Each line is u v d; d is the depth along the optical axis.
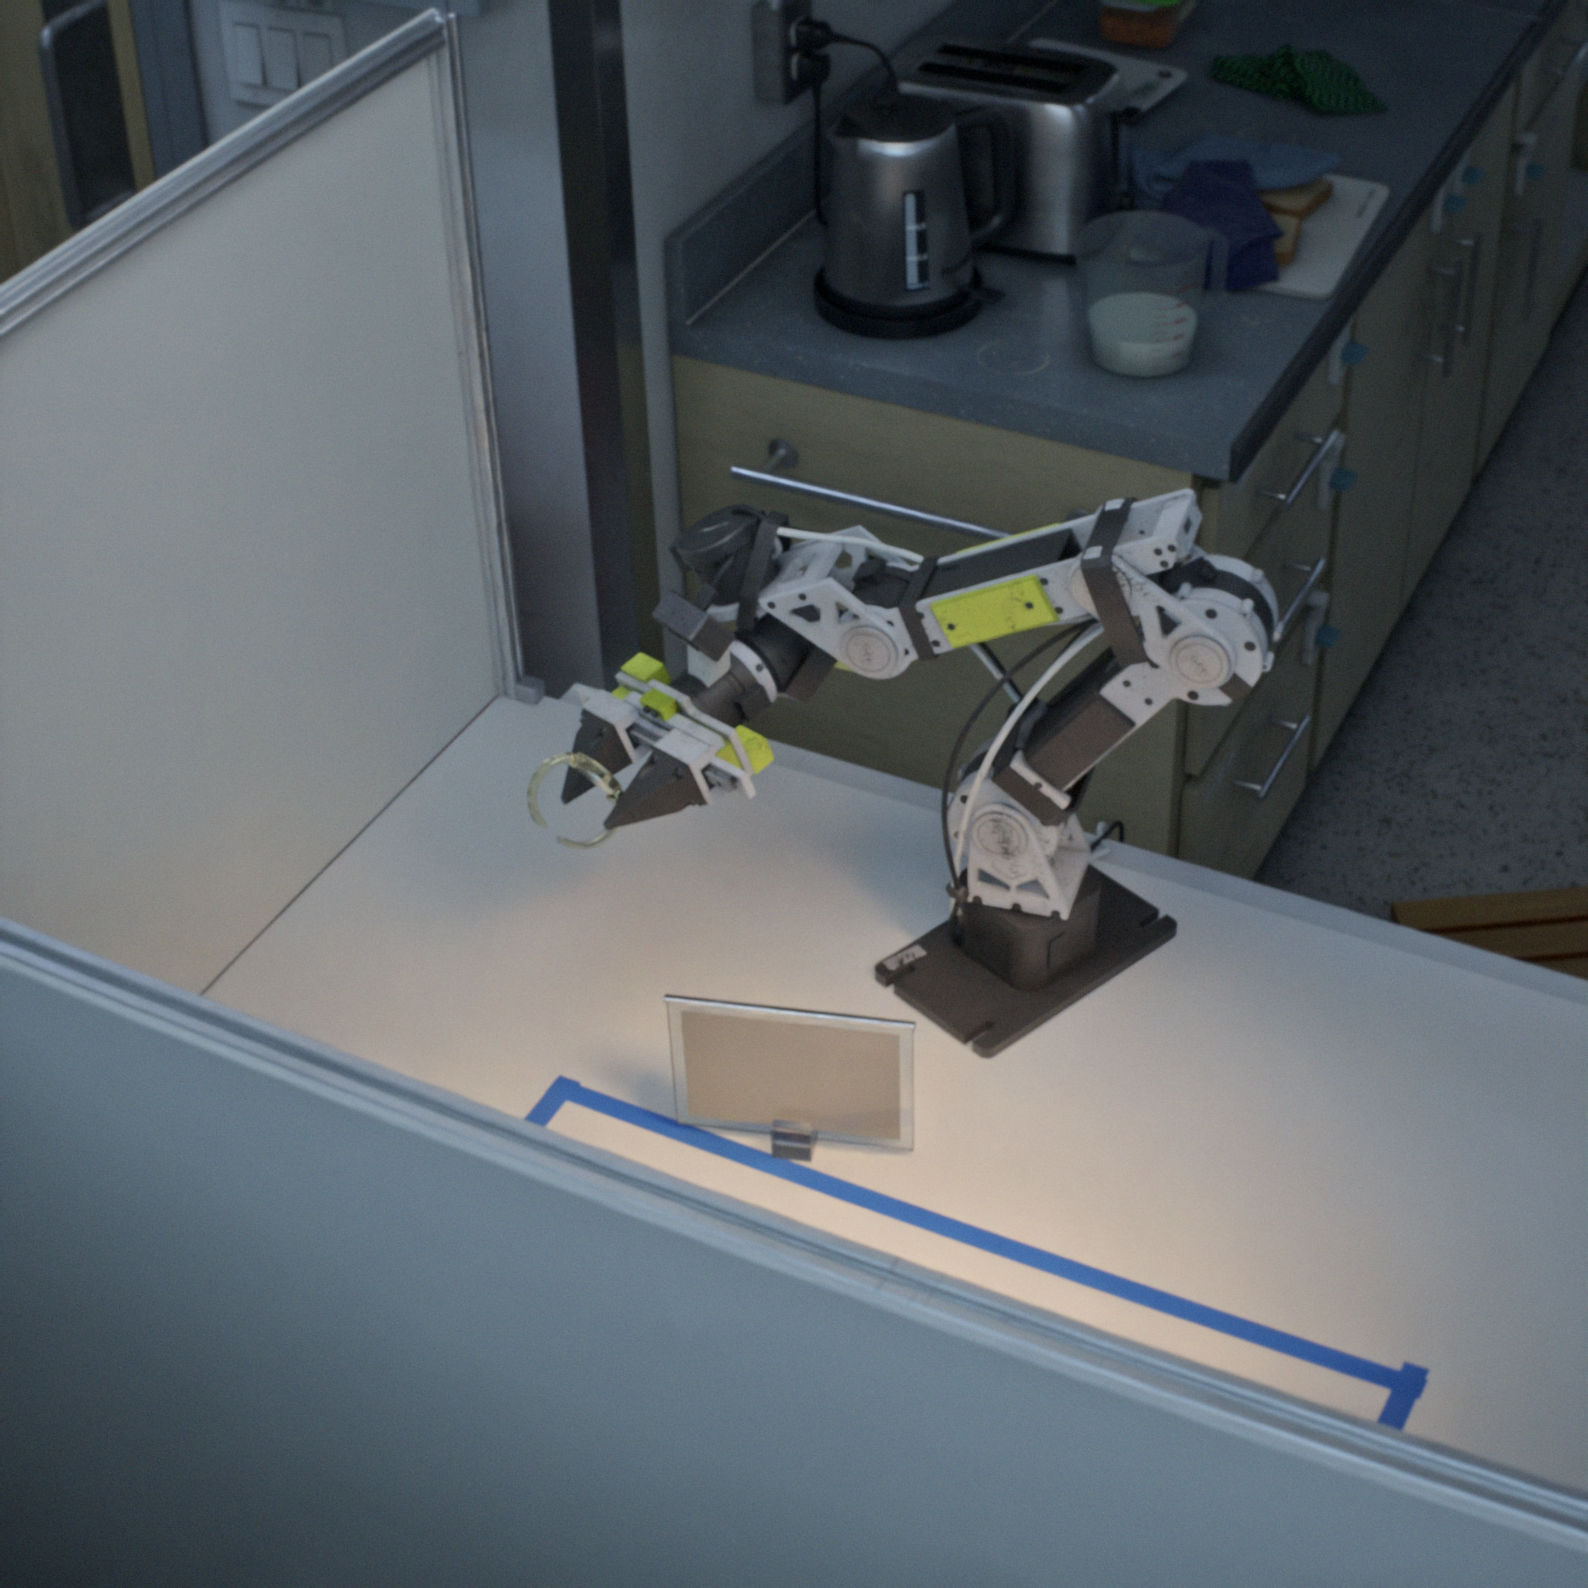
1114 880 2.136
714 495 2.944
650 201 2.731
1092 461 2.691
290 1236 1.151
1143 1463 0.964
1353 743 3.729
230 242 1.843
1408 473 3.527
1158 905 2.127
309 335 1.962
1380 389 3.244
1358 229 2.956
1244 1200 1.876
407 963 2.093
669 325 2.845
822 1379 1.026
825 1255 1.008
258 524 1.971
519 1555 1.223
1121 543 1.860
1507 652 3.893
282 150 1.833
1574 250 4.636
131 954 1.970
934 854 2.183
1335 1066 1.979
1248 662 1.817
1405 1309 1.791
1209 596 1.806
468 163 2.051
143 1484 1.378
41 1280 1.295
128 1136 1.169
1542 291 4.159
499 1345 1.121
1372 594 3.508
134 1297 1.256
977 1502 1.027
